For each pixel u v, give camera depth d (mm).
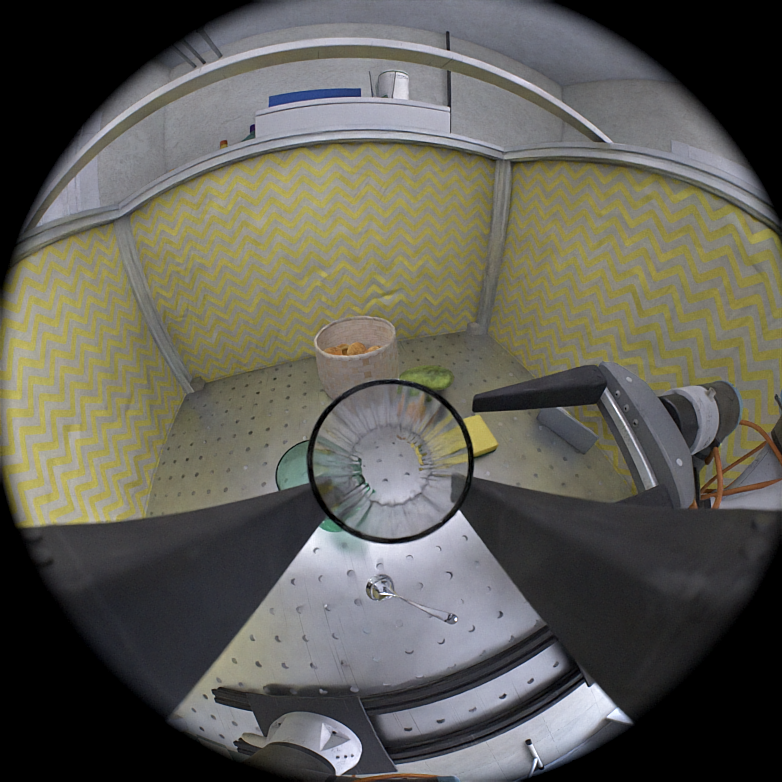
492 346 790
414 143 391
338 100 319
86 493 130
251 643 169
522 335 676
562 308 499
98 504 152
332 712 89
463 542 335
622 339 354
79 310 151
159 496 330
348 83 506
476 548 325
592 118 506
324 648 192
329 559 311
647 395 117
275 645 179
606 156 188
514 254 603
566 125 719
